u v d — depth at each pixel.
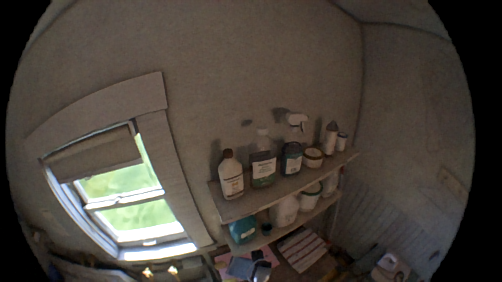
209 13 0.348
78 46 0.190
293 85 0.582
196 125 0.492
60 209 0.282
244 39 0.430
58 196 0.280
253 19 0.405
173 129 0.464
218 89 0.472
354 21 0.568
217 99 0.485
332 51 0.593
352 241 1.073
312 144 0.791
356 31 0.608
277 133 0.649
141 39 0.304
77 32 0.158
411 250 0.319
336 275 0.988
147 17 0.277
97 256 0.487
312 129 0.740
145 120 0.396
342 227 1.236
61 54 0.151
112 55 0.280
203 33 0.374
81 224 0.385
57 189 0.286
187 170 0.544
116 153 0.425
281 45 0.487
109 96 0.312
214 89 0.467
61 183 0.302
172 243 0.771
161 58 0.358
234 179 0.462
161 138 0.439
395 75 0.528
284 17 0.436
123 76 0.327
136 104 0.362
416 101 0.422
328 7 0.469
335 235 1.338
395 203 0.645
